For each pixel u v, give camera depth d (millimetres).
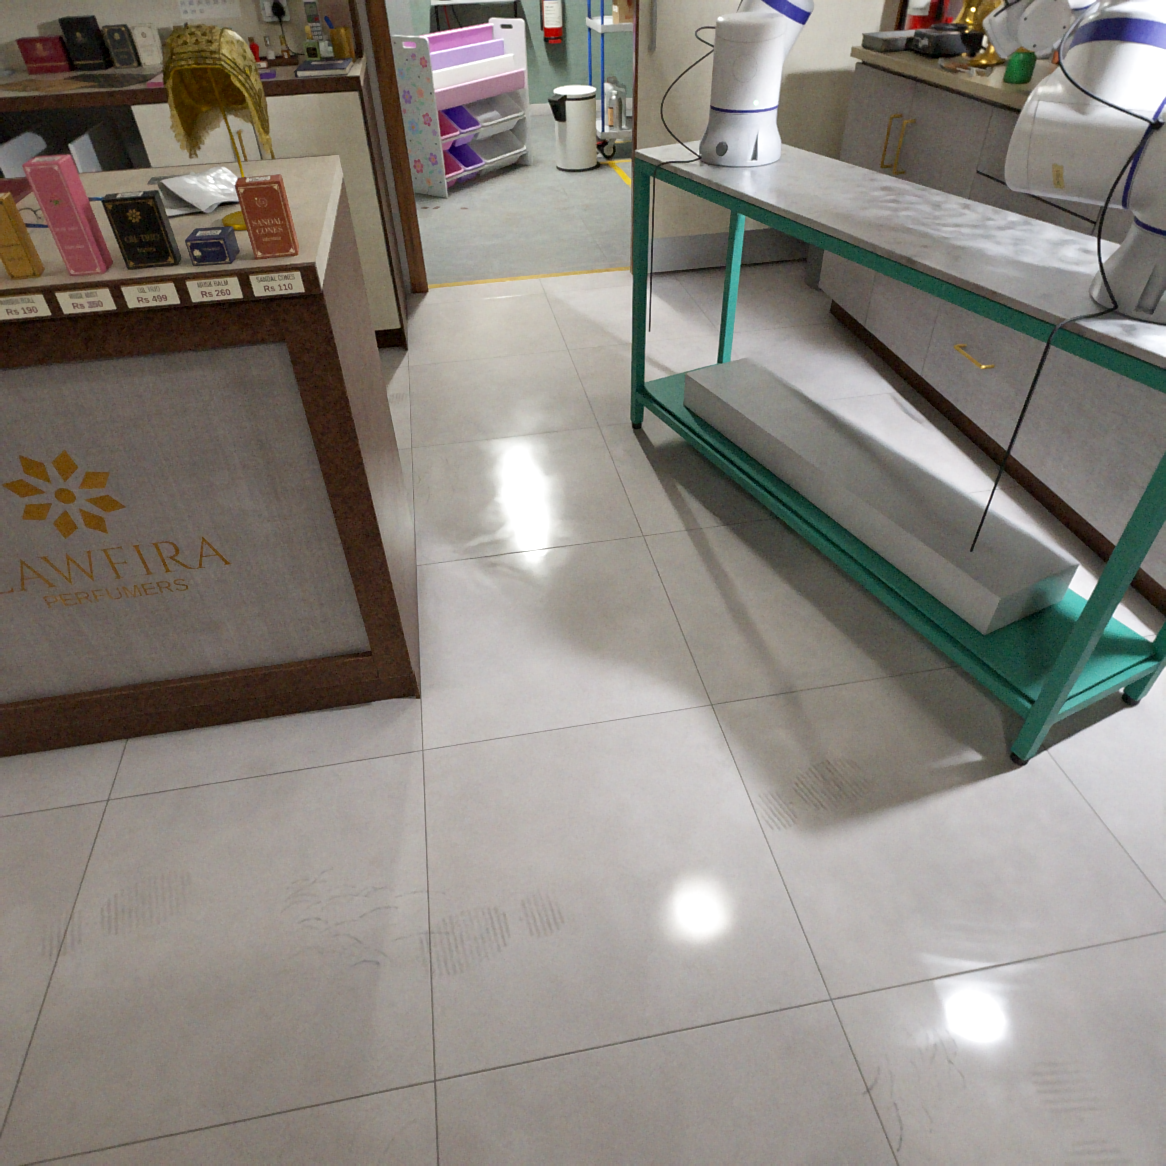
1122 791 1471
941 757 1541
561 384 2797
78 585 1372
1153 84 1072
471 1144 1081
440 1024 1198
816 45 3123
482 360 2966
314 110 2498
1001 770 1514
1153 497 1131
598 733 1611
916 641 1783
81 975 1271
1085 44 1106
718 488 2271
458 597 1944
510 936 1298
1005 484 2243
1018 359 2078
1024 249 1390
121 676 1516
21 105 2363
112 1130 1106
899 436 2460
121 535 1325
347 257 1462
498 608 1909
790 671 1725
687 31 3017
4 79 2624
